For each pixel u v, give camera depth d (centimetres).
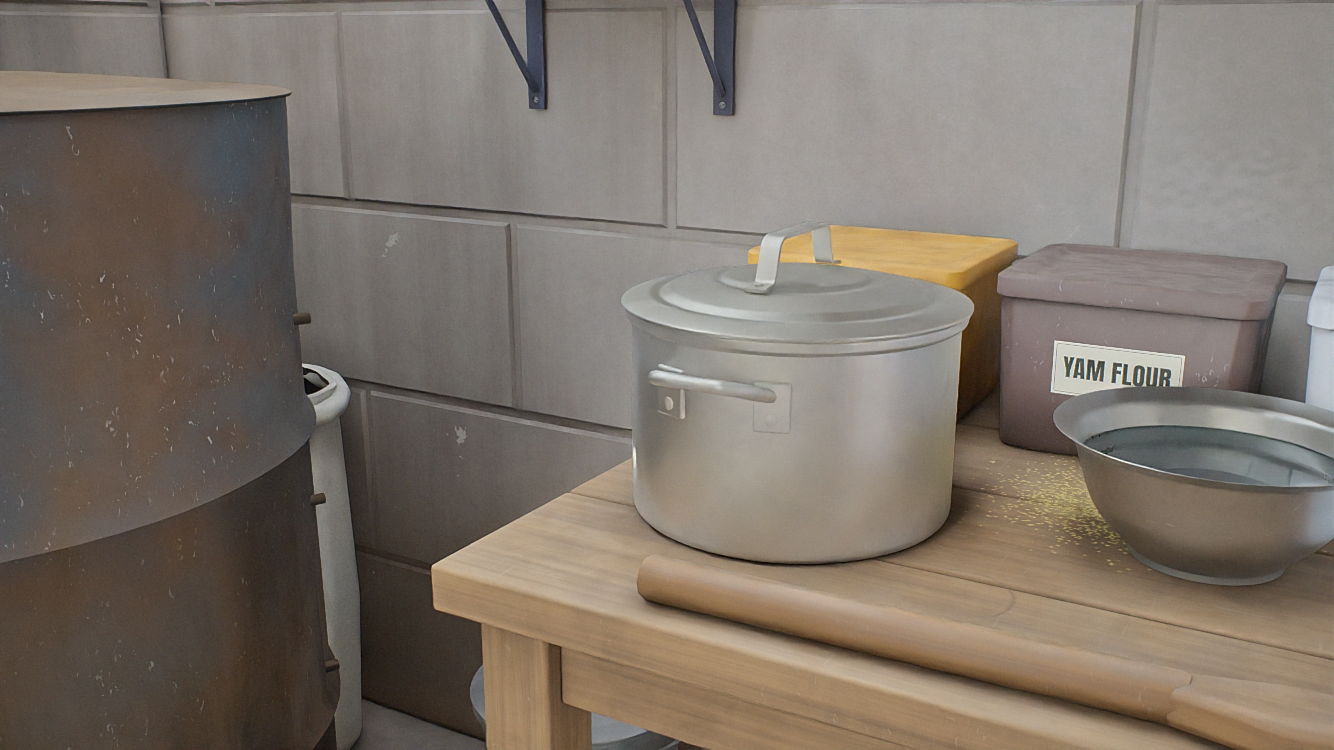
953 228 113.6
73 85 85.0
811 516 71.4
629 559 73.7
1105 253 101.0
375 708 170.5
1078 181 106.9
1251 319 82.3
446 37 137.8
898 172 114.9
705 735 69.6
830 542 72.0
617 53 127.2
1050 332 89.6
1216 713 53.3
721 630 64.8
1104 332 87.7
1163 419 80.3
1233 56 98.6
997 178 110.4
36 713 80.9
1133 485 68.4
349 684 153.1
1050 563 73.1
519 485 148.0
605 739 119.1
